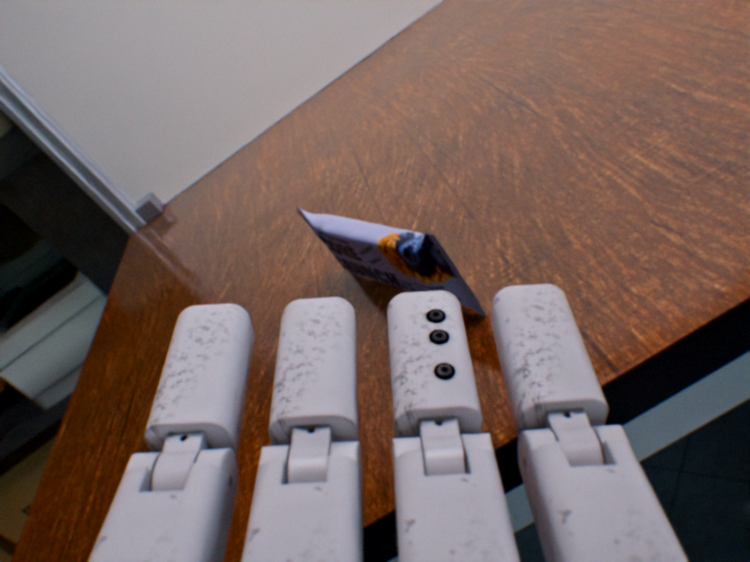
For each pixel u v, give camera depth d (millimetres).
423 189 492
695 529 889
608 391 273
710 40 411
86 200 993
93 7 780
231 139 890
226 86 854
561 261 341
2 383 1433
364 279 446
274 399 103
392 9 841
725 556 844
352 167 608
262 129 891
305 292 482
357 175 587
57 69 808
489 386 307
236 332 115
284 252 557
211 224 731
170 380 105
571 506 82
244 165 828
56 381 1280
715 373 293
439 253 322
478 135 504
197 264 663
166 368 108
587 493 83
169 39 813
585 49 504
